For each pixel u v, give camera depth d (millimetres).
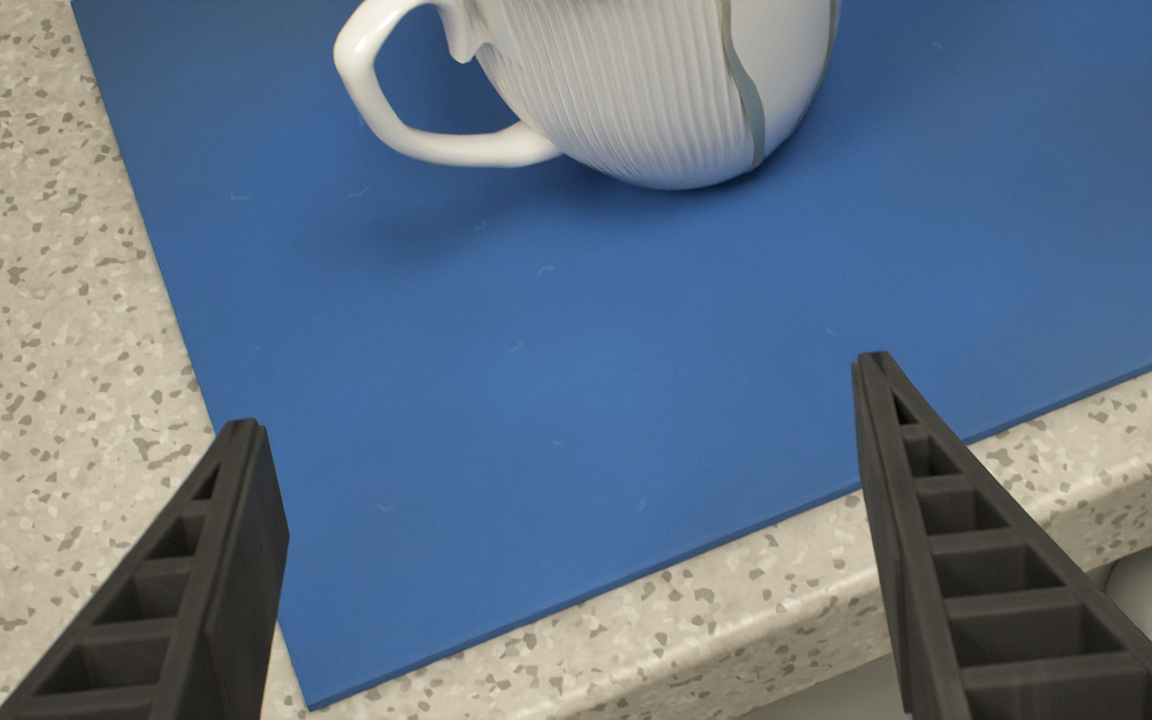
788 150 505
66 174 528
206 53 539
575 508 462
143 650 266
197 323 496
